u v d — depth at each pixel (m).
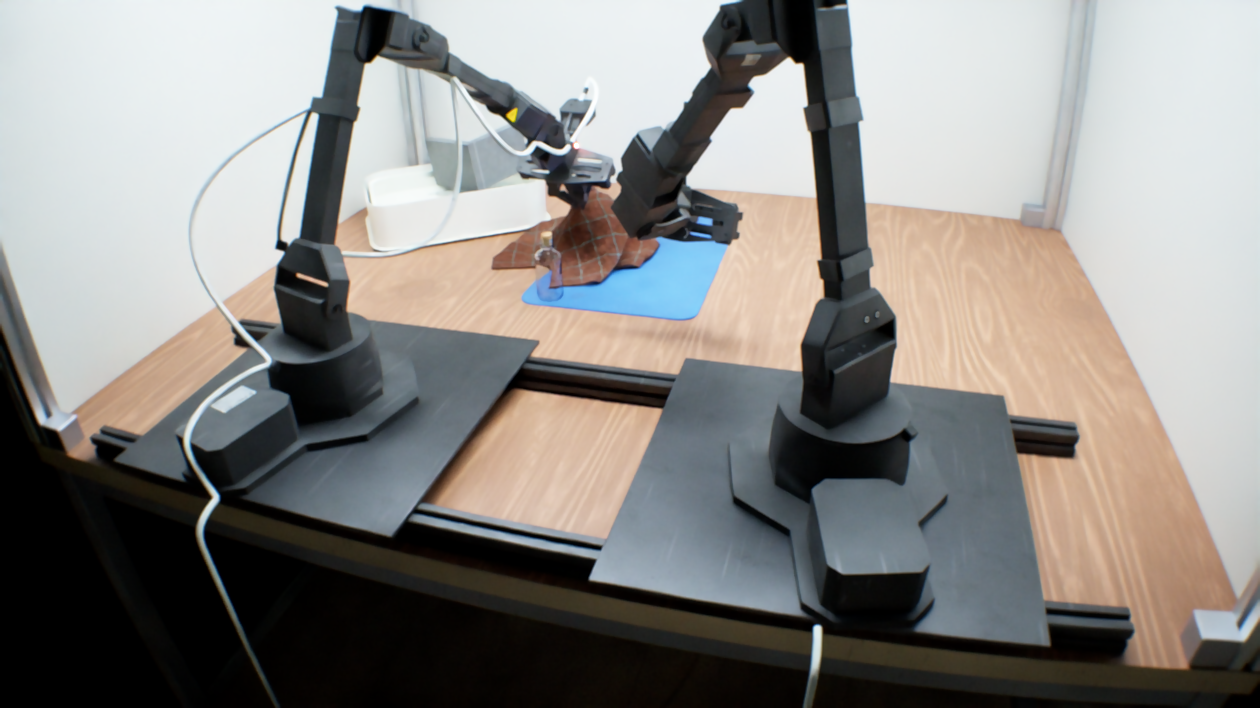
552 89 1.627
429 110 1.725
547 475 0.833
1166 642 0.583
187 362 1.056
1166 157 0.911
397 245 1.380
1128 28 1.054
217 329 1.144
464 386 0.921
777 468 0.729
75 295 0.932
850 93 0.622
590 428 0.906
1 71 0.758
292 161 0.818
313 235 0.818
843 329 0.661
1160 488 0.763
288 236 1.381
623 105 1.604
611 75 1.580
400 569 0.746
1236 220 0.706
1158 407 0.886
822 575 0.601
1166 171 0.911
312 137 1.406
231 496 0.743
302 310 0.828
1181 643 0.577
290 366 0.812
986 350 1.037
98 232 0.958
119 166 0.977
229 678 1.237
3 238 0.804
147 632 1.049
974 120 1.422
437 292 1.233
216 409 0.785
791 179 1.583
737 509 0.724
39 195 0.850
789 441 0.707
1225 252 0.730
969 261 1.302
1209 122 0.775
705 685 1.465
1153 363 0.919
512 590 0.713
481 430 0.906
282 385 0.829
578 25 1.547
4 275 0.778
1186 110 0.843
